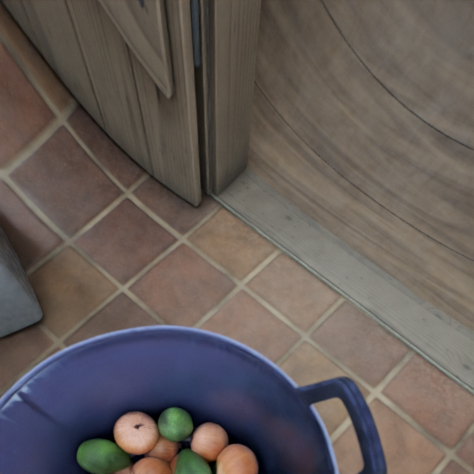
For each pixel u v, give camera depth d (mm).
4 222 827
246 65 727
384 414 705
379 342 744
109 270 797
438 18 890
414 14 895
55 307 776
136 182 861
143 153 821
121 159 868
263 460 580
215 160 772
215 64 677
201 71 689
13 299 672
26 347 752
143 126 778
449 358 729
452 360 728
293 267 793
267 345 746
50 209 837
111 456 533
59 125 886
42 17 833
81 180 854
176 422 544
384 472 318
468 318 754
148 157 817
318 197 837
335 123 873
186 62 649
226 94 714
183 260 801
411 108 866
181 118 699
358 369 730
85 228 833
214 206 839
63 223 829
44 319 769
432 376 724
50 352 755
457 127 849
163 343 432
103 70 778
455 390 716
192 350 440
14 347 753
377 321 762
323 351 747
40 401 434
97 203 842
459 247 794
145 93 730
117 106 798
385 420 702
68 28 795
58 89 892
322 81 890
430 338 740
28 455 462
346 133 867
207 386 511
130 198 852
